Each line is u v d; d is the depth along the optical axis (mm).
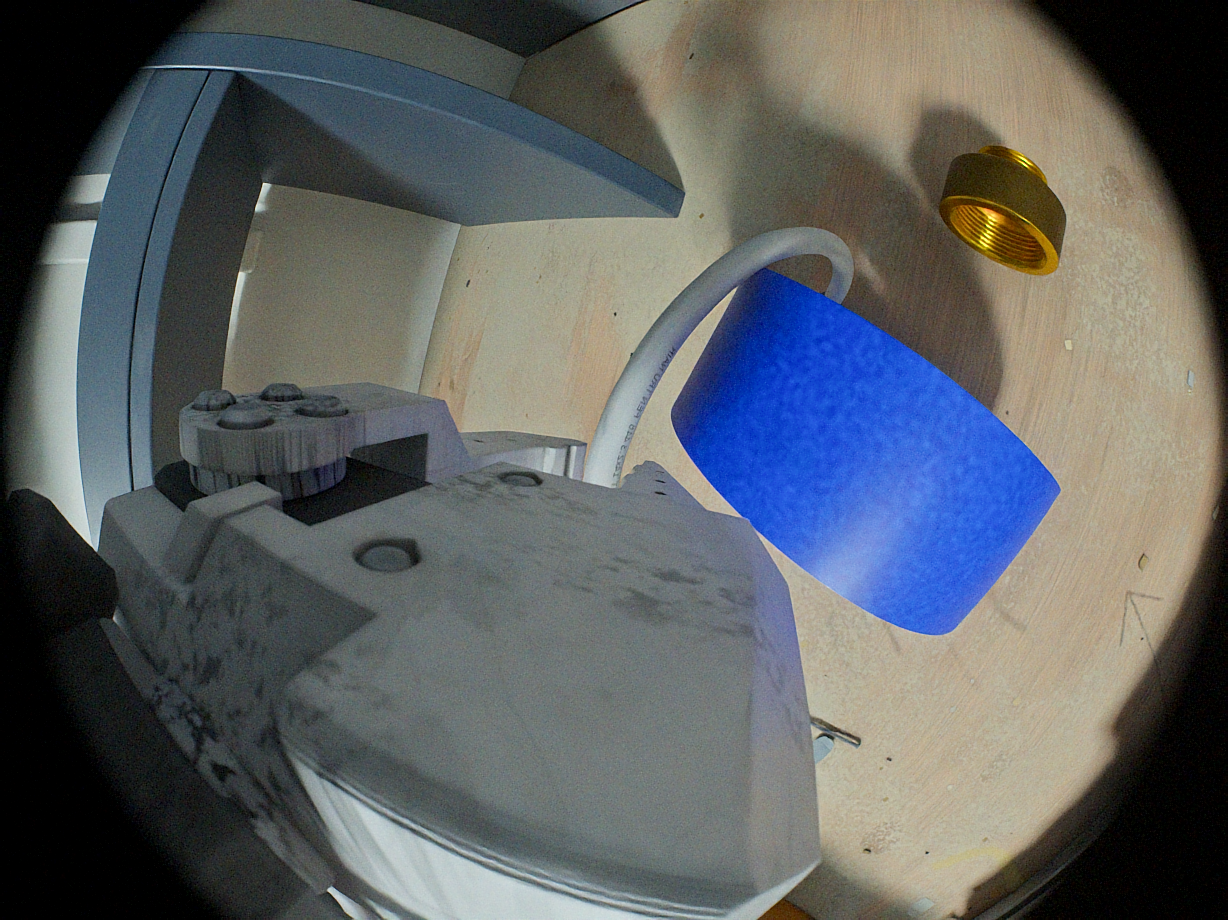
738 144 237
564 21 365
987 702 131
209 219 159
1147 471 88
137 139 71
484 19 367
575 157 213
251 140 188
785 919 156
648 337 97
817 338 88
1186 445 71
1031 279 127
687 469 261
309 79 116
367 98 143
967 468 73
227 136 128
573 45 386
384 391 61
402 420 54
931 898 113
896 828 145
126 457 119
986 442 70
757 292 106
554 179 248
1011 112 114
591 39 361
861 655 180
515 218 402
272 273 406
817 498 88
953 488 75
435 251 530
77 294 217
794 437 91
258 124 160
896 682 165
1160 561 78
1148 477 87
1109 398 103
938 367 163
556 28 383
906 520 80
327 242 437
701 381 120
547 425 360
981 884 95
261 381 444
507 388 408
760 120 224
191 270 153
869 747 168
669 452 271
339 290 471
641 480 86
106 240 81
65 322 213
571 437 337
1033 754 106
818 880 165
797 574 209
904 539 81
